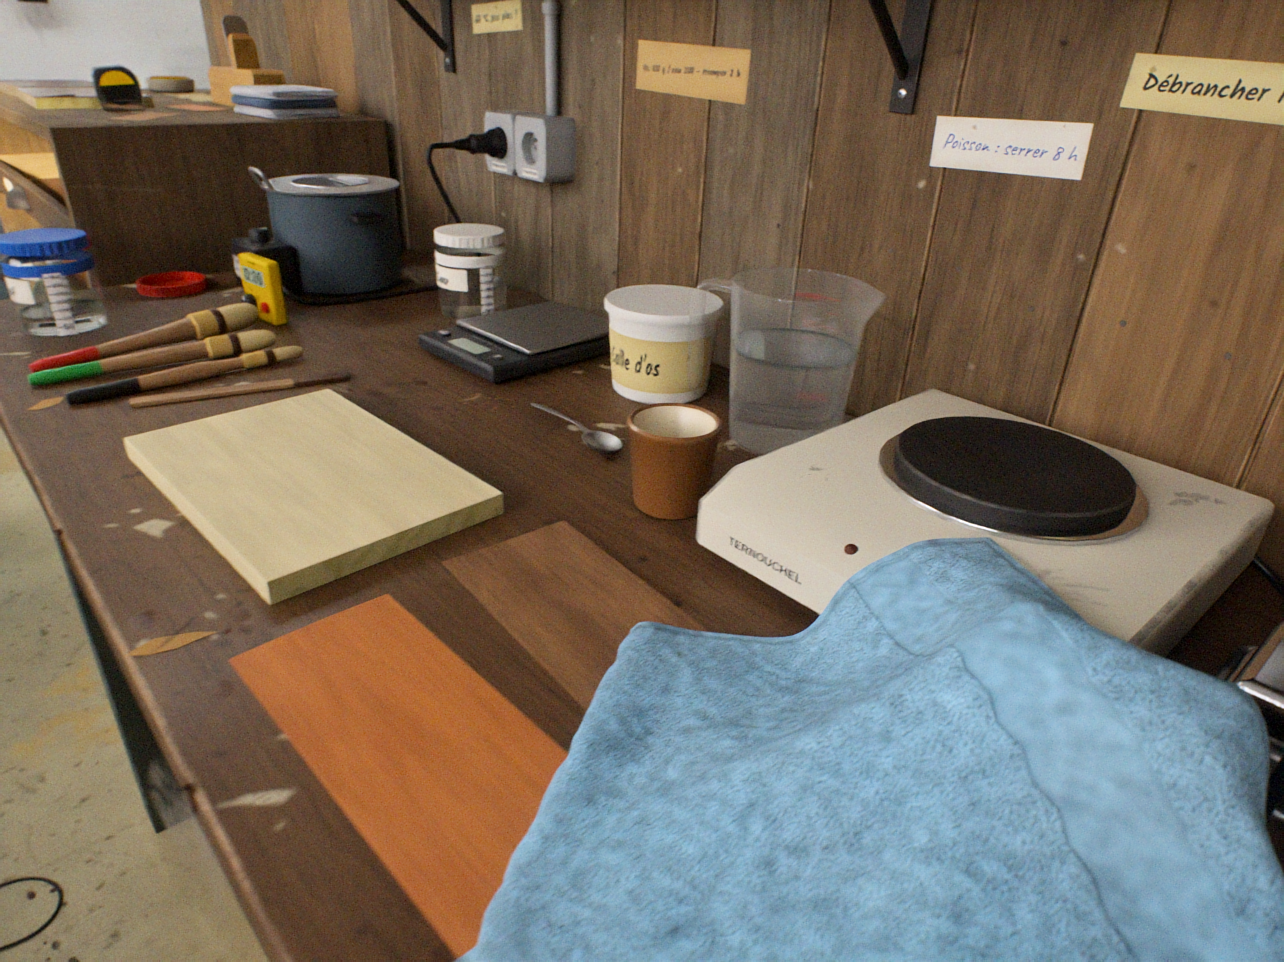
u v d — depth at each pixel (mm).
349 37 1437
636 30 939
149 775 1371
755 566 549
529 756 419
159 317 1038
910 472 558
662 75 929
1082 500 523
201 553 572
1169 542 512
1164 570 483
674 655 477
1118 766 301
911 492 549
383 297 1149
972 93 684
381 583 549
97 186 1155
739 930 307
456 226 1066
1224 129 566
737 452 750
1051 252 673
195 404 800
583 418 806
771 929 305
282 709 442
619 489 679
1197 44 563
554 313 1012
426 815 384
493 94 1174
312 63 1571
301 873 357
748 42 832
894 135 745
